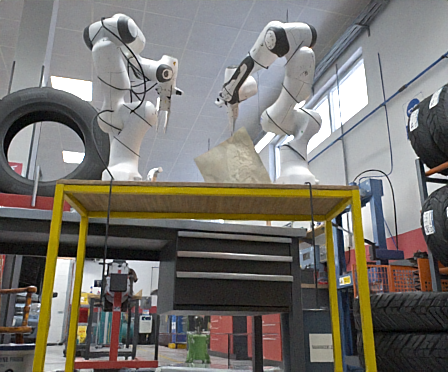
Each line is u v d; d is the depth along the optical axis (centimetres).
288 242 213.0
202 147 914.3
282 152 176.3
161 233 201.4
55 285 1519.4
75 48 597.5
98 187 151.4
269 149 796.4
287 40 165.7
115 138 172.5
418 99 417.9
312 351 230.1
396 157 442.8
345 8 521.2
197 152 939.8
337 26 552.0
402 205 427.4
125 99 727.8
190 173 1062.6
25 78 399.2
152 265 1637.9
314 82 628.2
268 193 153.8
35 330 789.7
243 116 782.5
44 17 422.3
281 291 208.2
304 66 166.5
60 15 535.6
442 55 383.6
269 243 213.8
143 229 199.7
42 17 421.8
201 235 202.2
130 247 244.3
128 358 722.4
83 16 537.1
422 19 423.1
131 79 670.0
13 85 394.3
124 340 1535.3
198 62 627.2
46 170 1049.1
